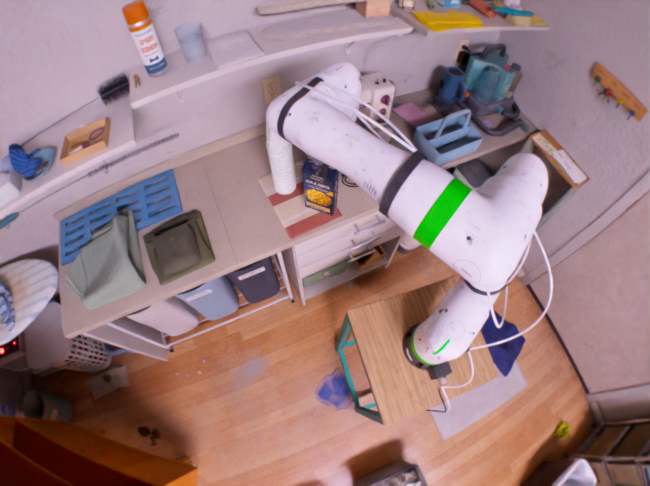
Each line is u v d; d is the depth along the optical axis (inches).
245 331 71.58
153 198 45.02
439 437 58.61
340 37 32.91
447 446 57.46
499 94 50.81
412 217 18.35
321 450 58.69
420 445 58.11
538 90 49.48
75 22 23.86
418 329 33.33
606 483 37.10
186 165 48.65
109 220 43.44
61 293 38.36
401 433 59.70
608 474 37.74
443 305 30.99
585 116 41.95
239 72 40.16
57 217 43.34
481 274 16.72
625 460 32.62
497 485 51.52
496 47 46.32
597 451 44.21
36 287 39.60
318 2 30.03
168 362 67.89
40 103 28.70
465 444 57.26
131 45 29.84
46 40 23.36
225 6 31.22
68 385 63.69
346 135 20.46
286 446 59.21
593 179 45.33
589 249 51.12
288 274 78.07
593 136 41.99
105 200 45.31
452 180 17.83
